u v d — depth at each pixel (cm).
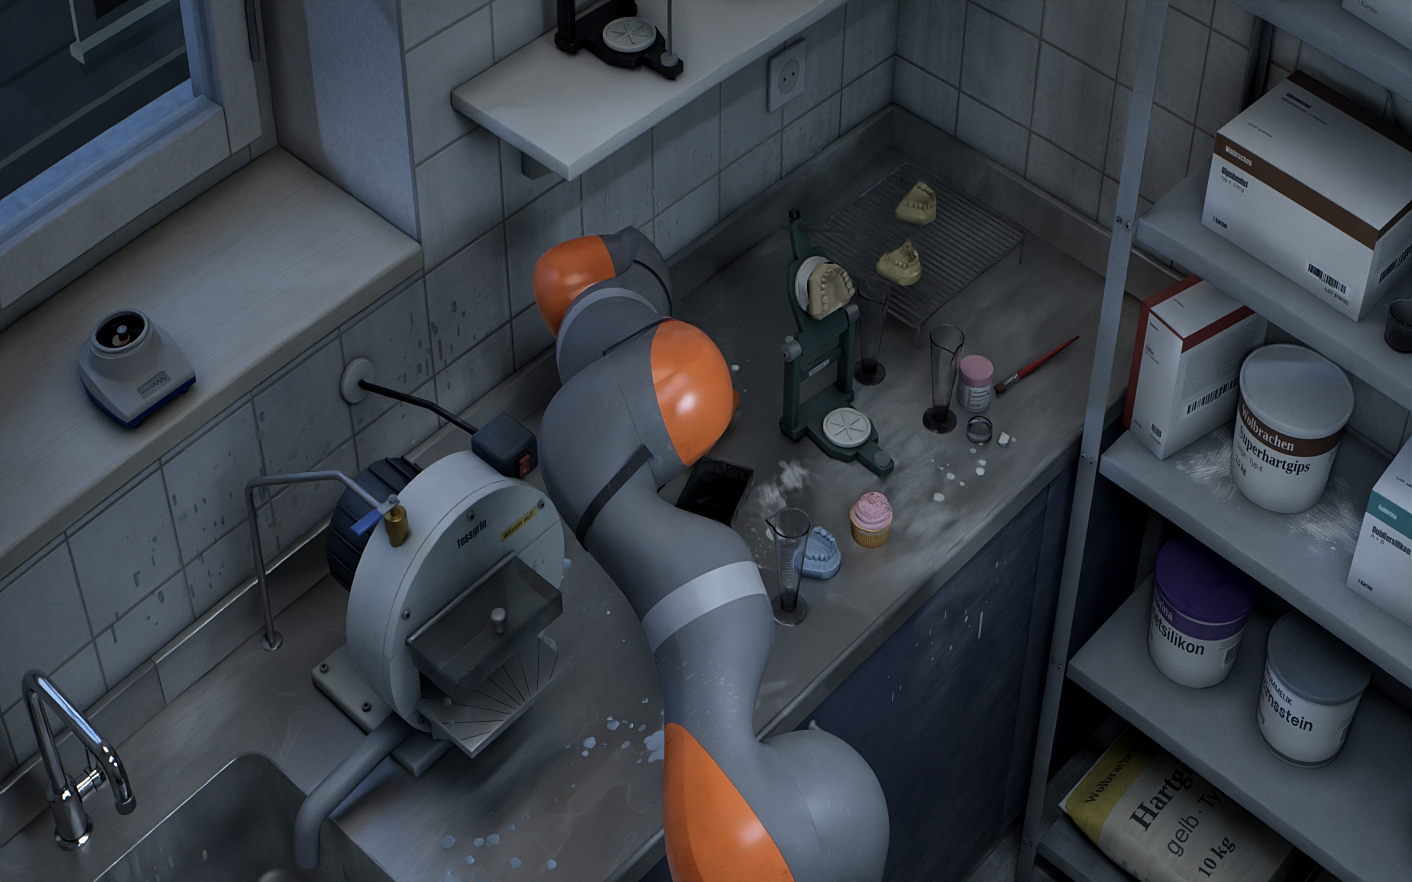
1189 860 334.9
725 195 302.3
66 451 225.5
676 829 199.1
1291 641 304.2
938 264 313.1
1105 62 292.8
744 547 205.5
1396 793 308.6
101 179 239.1
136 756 245.5
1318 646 304.1
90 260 245.4
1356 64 225.1
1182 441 290.8
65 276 243.0
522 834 242.8
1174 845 336.1
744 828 196.5
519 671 241.7
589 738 252.1
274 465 249.0
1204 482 288.1
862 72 316.0
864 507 272.0
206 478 239.6
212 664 254.4
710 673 199.7
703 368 204.1
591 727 253.2
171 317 240.4
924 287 309.4
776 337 299.8
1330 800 306.7
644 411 202.1
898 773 302.3
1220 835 336.6
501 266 267.4
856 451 283.5
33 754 235.8
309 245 249.9
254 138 256.3
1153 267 306.2
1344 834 303.0
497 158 255.8
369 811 243.1
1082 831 345.3
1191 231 260.2
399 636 229.0
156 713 249.5
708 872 197.0
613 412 202.0
